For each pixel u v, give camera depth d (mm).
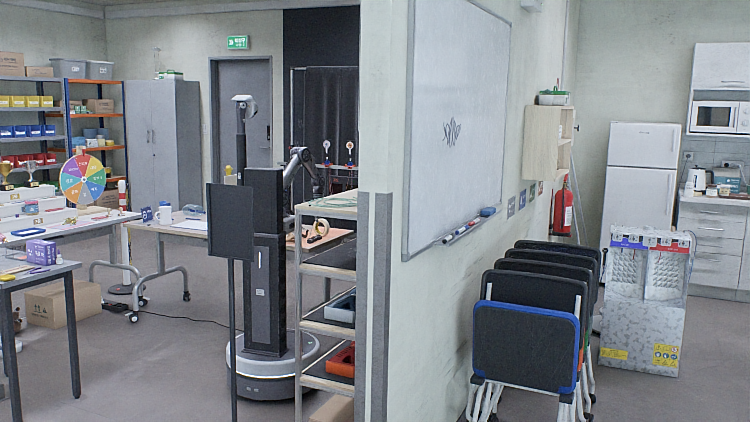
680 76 5453
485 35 2716
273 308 3194
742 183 5373
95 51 8137
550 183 4998
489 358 2594
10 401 3174
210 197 2547
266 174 3095
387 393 2058
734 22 5215
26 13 7196
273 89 7271
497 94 3015
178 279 5397
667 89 5513
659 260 3699
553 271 2833
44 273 2934
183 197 7643
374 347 2001
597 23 5675
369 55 1855
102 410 3108
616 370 3703
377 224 1928
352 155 5994
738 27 5209
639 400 3326
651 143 5067
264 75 7428
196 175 7825
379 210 1918
